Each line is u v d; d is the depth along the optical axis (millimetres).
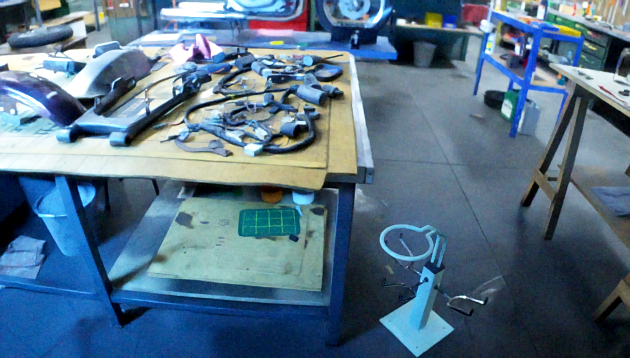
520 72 2961
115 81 1159
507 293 1536
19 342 1169
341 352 1283
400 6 4748
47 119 1040
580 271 1651
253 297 1244
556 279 1607
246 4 2809
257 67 1411
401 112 3224
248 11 2872
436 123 3067
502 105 3420
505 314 1439
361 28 2989
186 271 1294
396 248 1763
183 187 1769
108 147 900
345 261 1093
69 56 1700
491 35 3392
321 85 1363
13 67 1587
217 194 1729
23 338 1186
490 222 1963
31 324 1242
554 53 5327
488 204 2106
